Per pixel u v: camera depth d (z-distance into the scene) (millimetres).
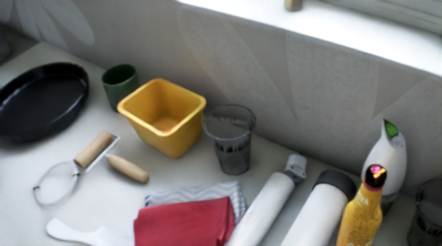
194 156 727
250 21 603
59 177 660
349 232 479
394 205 648
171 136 654
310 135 700
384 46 545
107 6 779
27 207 597
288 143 747
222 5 639
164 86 761
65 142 736
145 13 725
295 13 619
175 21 694
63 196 605
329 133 671
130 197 640
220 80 733
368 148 646
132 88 790
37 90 861
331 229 553
